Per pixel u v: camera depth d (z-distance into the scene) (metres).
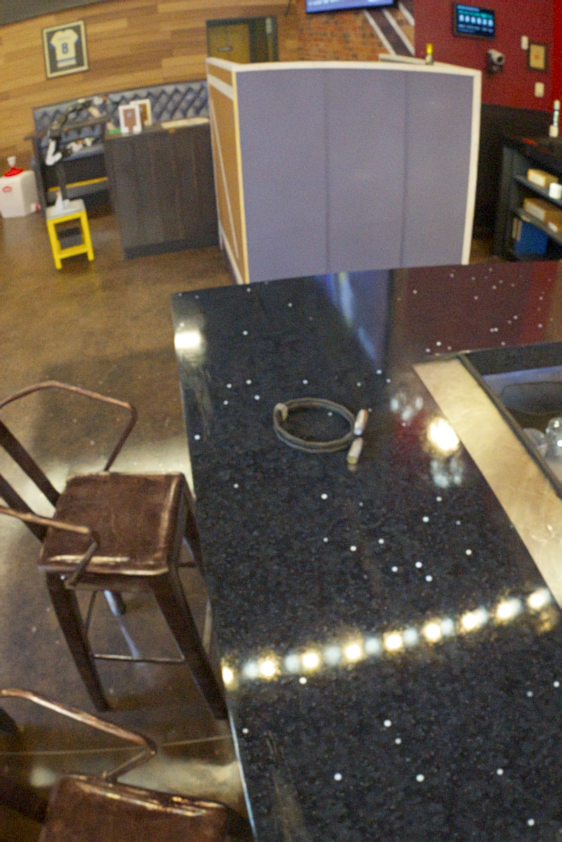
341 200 3.011
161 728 1.687
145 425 2.870
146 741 0.792
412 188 3.025
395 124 2.761
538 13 3.352
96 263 4.536
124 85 6.435
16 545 2.290
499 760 0.607
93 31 5.814
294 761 0.635
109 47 6.024
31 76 6.010
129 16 5.787
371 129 2.764
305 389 1.214
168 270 4.299
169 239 4.523
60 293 4.141
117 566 1.290
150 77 6.440
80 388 1.418
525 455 1.054
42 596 2.092
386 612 0.801
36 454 2.735
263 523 0.942
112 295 4.030
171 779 1.546
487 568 0.846
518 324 1.407
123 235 4.414
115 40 5.977
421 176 2.984
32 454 2.736
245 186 2.867
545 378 1.719
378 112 2.704
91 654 1.539
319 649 0.761
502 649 0.735
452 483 0.990
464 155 2.929
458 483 0.989
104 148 5.162
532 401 1.631
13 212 5.926
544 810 0.540
